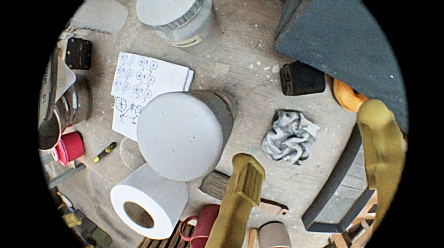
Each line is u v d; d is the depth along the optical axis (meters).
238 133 0.282
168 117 0.082
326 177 0.278
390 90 0.080
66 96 0.220
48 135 0.213
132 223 0.250
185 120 0.081
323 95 0.243
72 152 0.305
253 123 0.274
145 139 0.087
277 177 0.292
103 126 0.328
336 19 0.053
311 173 0.280
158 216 0.227
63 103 0.208
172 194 0.265
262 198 0.306
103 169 0.366
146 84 0.271
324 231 0.268
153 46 0.265
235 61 0.253
